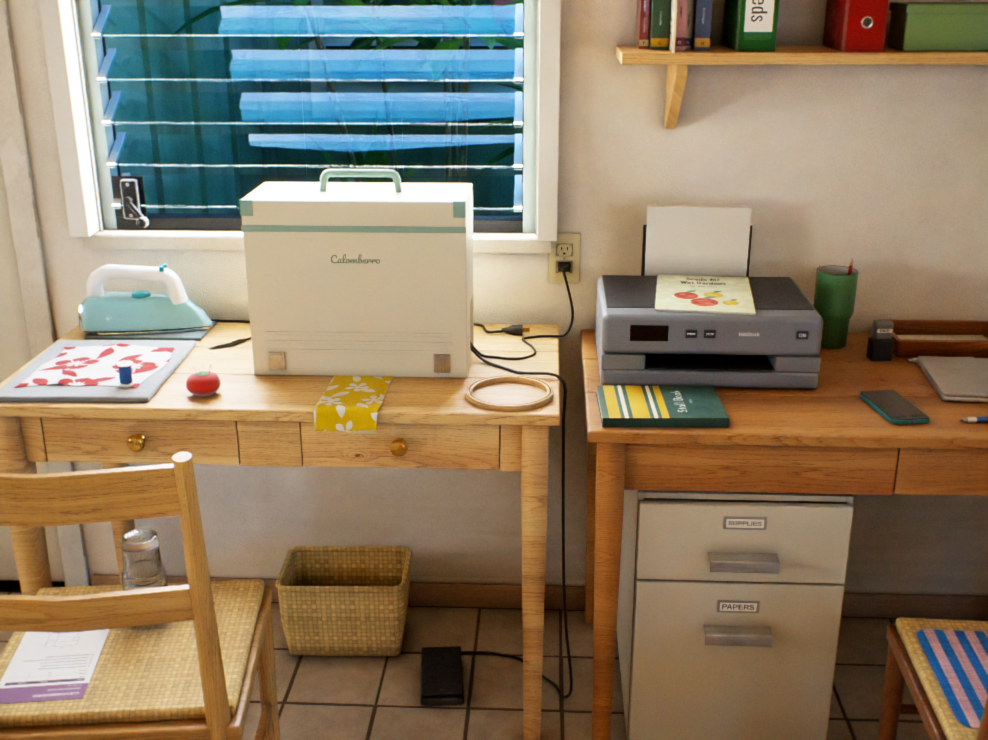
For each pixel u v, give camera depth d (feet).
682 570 7.013
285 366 7.299
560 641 8.783
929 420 6.661
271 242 7.032
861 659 8.534
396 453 6.852
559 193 8.102
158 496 4.963
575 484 8.886
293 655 8.609
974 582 8.999
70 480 4.861
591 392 7.134
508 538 9.082
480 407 6.793
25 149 8.159
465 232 6.941
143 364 7.422
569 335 8.466
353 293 7.117
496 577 9.210
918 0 7.532
